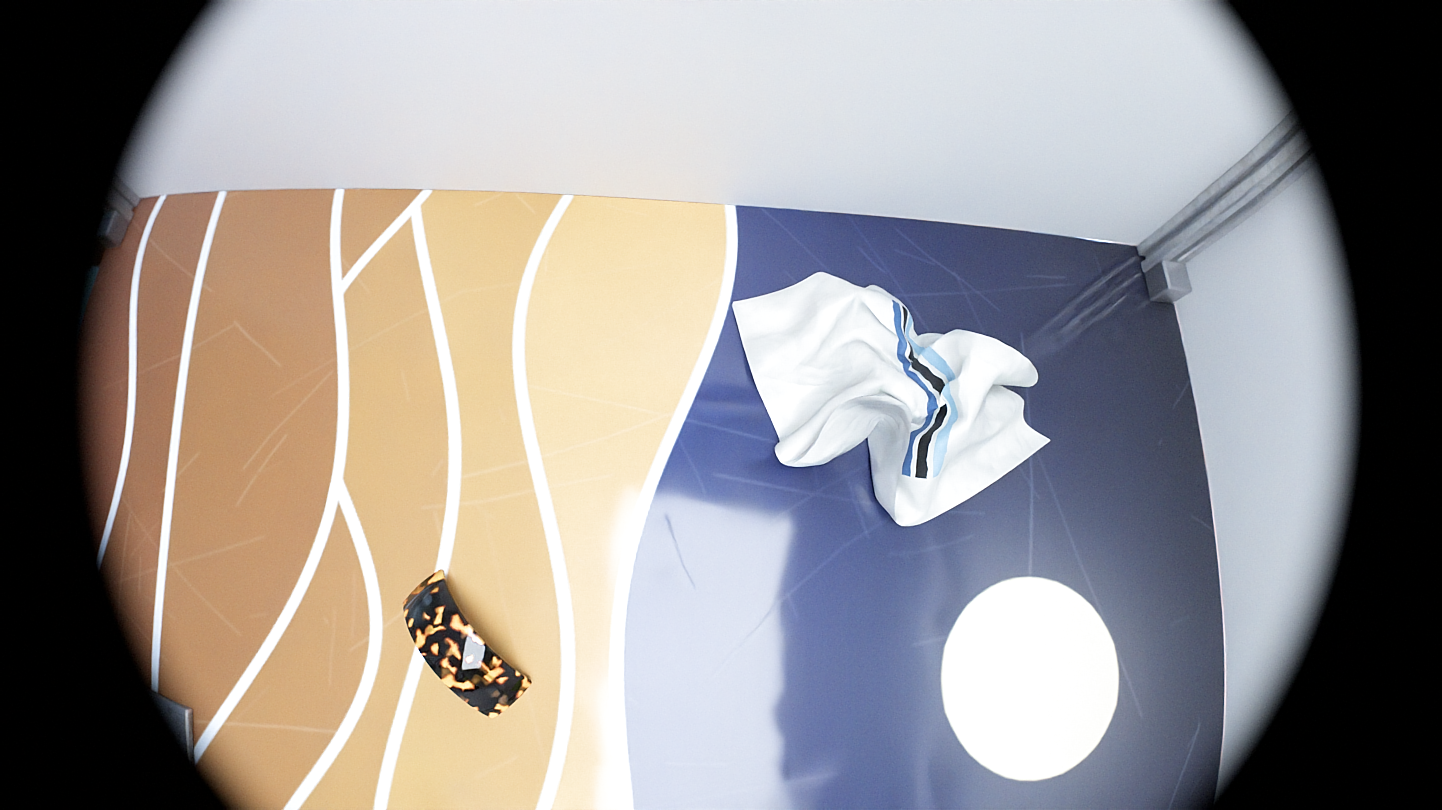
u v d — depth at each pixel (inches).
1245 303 15.76
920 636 15.35
